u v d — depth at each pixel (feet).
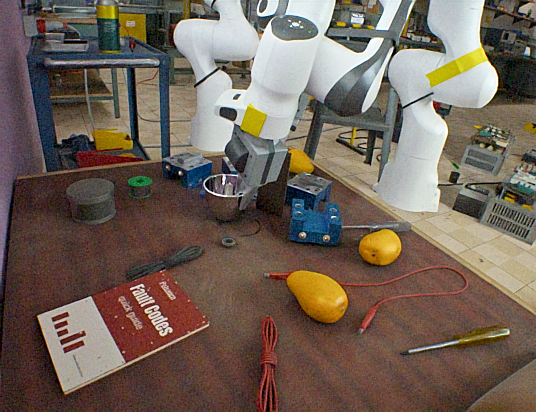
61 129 8.807
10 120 3.254
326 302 1.740
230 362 1.593
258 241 2.445
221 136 3.769
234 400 1.434
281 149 2.041
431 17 2.431
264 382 1.498
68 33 4.269
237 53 3.362
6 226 2.315
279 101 1.775
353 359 1.667
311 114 12.309
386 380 1.577
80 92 9.530
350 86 1.754
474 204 6.680
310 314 1.791
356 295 2.063
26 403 1.307
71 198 2.325
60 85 9.961
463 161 9.314
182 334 1.670
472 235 6.162
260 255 2.311
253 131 1.903
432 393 1.531
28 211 2.476
